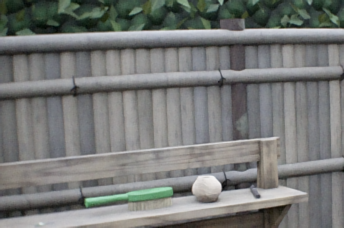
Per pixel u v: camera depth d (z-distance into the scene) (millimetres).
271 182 1821
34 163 1539
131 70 1854
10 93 1686
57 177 1568
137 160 1660
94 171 1611
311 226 2197
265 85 2058
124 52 1840
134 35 1834
